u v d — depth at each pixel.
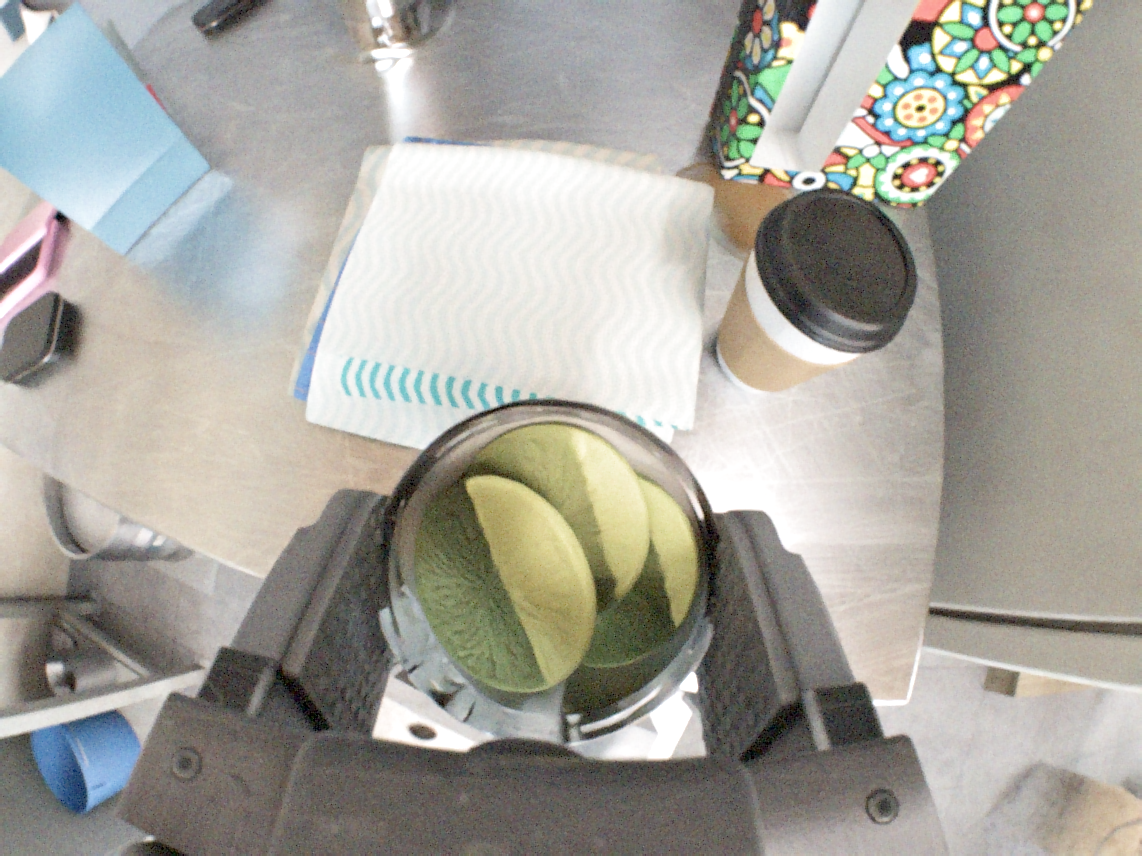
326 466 0.244
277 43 0.328
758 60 0.192
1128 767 0.869
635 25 0.318
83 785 0.693
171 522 0.237
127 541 0.859
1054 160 0.244
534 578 0.093
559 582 0.090
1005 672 0.975
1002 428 0.321
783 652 0.066
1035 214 0.279
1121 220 0.181
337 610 0.073
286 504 0.240
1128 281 0.182
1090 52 0.162
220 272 0.272
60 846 0.467
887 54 0.167
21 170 0.155
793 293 0.152
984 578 0.307
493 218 0.251
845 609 0.226
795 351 0.175
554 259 0.245
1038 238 0.278
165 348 0.261
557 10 0.323
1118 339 0.195
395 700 0.356
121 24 0.397
